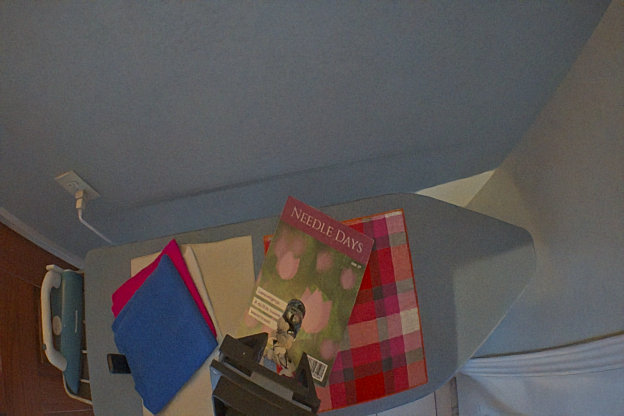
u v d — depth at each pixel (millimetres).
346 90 519
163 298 642
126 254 706
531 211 729
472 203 1102
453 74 506
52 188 548
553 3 338
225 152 610
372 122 608
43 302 548
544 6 348
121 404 603
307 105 537
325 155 686
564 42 411
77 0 252
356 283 671
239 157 634
